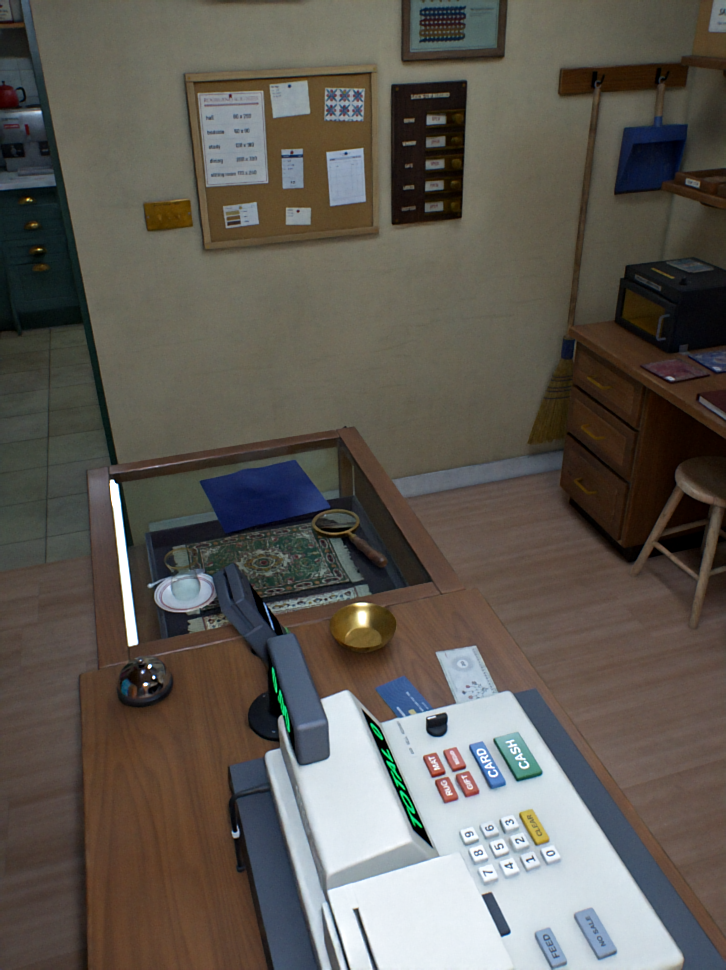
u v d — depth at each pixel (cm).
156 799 111.2
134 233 265.1
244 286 284.0
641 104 295.0
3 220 488.3
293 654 88.3
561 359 332.2
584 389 301.7
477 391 332.6
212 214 268.3
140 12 236.9
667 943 77.0
